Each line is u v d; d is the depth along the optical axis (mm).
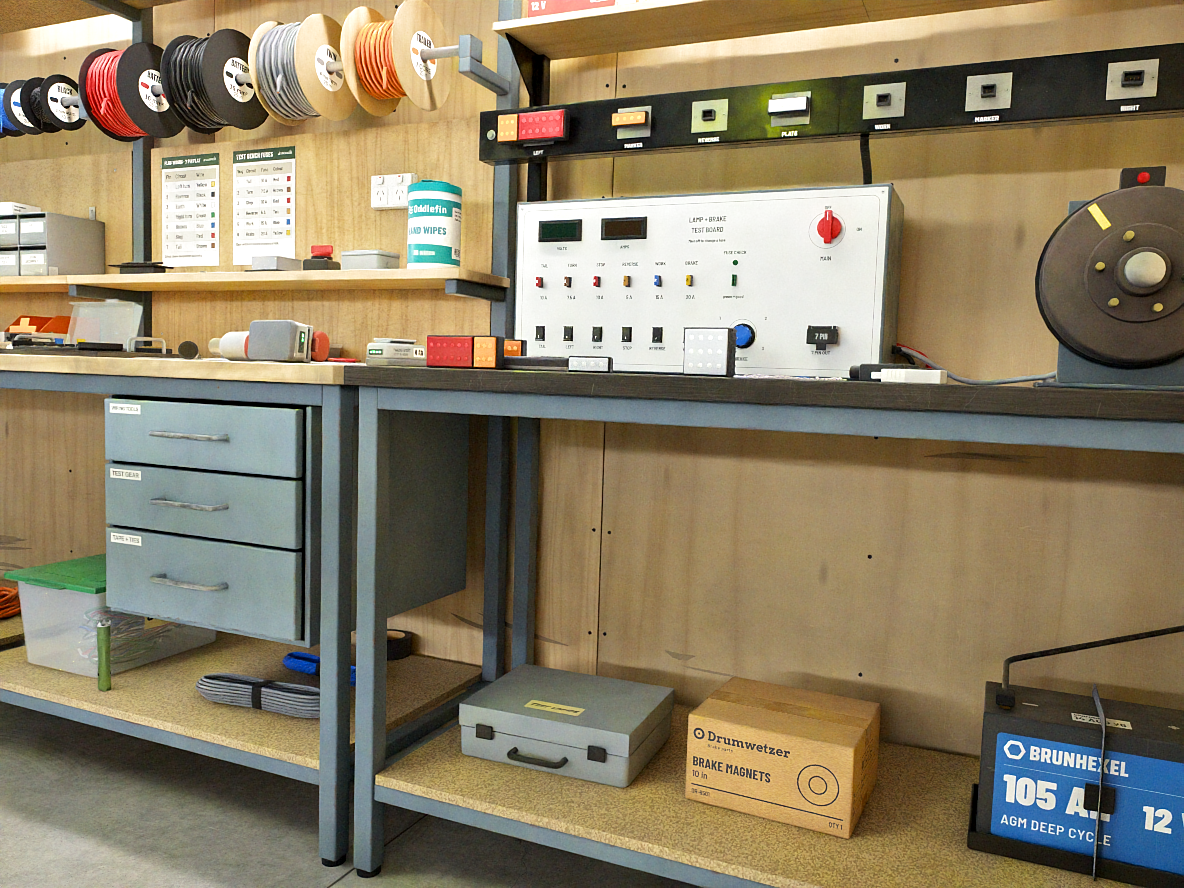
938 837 1495
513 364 1576
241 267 2470
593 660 2184
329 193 2337
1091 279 1417
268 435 1686
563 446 2182
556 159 1891
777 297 1656
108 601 1885
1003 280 1778
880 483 1893
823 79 1633
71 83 2512
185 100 2215
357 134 2292
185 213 2538
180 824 1846
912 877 1371
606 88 2085
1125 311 1401
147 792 1977
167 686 2071
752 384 1299
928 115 1566
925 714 1884
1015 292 1771
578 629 2195
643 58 2046
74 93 2521
